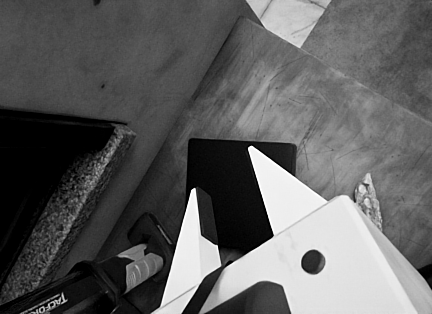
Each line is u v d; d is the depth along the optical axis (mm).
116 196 542
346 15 1315
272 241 106
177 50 442
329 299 85
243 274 106
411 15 1247
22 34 261
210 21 465
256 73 514
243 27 519
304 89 493
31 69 285
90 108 372
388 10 1270
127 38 355
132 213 584
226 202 488
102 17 313
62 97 331
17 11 248
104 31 325
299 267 95
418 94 1243
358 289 81
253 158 173
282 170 154
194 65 500
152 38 388
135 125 465
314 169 490
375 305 77
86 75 339
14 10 246
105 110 395
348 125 475
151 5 356
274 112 506
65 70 315
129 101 422
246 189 479
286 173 151
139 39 371
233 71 525
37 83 298
